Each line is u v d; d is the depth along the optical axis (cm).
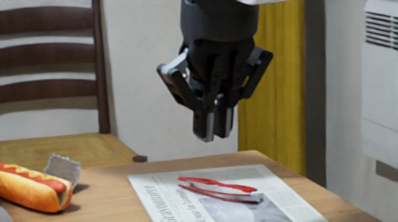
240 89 96.3
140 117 297.4
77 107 289.8
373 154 239.1
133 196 127.1
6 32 272.8
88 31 285.4
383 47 227.8
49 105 286.7
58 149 264.7
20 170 124.3
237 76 93.8
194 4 88.3
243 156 146.2
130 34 290.1
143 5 289.3
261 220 114.2
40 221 117.4
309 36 286.2
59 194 120.9
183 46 91.0
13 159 254.6
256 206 119.7
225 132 96.6
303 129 264.2
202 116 94.4
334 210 118.8
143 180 132.6
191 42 90.0
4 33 272.6
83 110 290.7
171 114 300.6
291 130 258.5
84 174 138.3
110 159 252.4
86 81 279.4
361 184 265.6
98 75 278.9
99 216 118.9
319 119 286.4
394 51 223.0
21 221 117.5
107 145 267.2
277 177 132.3
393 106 226.5
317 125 288.2
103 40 287.7
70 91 279.6
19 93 275.5
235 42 92.7
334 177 281.2
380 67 230.2
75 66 286.6
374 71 233.2
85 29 285.0
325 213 117.7
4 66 273.3
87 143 270.4
